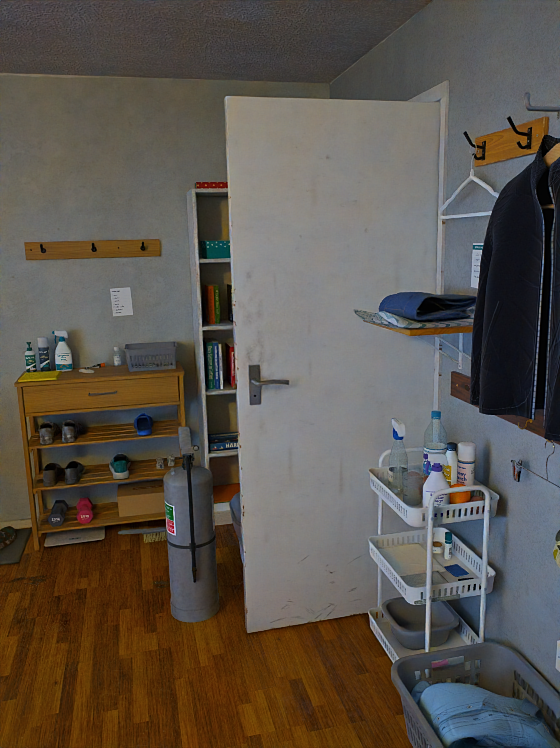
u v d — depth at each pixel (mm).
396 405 2502
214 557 2650
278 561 2504
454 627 2263
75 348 3449
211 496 2594
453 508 2003
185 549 2564
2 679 2308
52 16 2379
